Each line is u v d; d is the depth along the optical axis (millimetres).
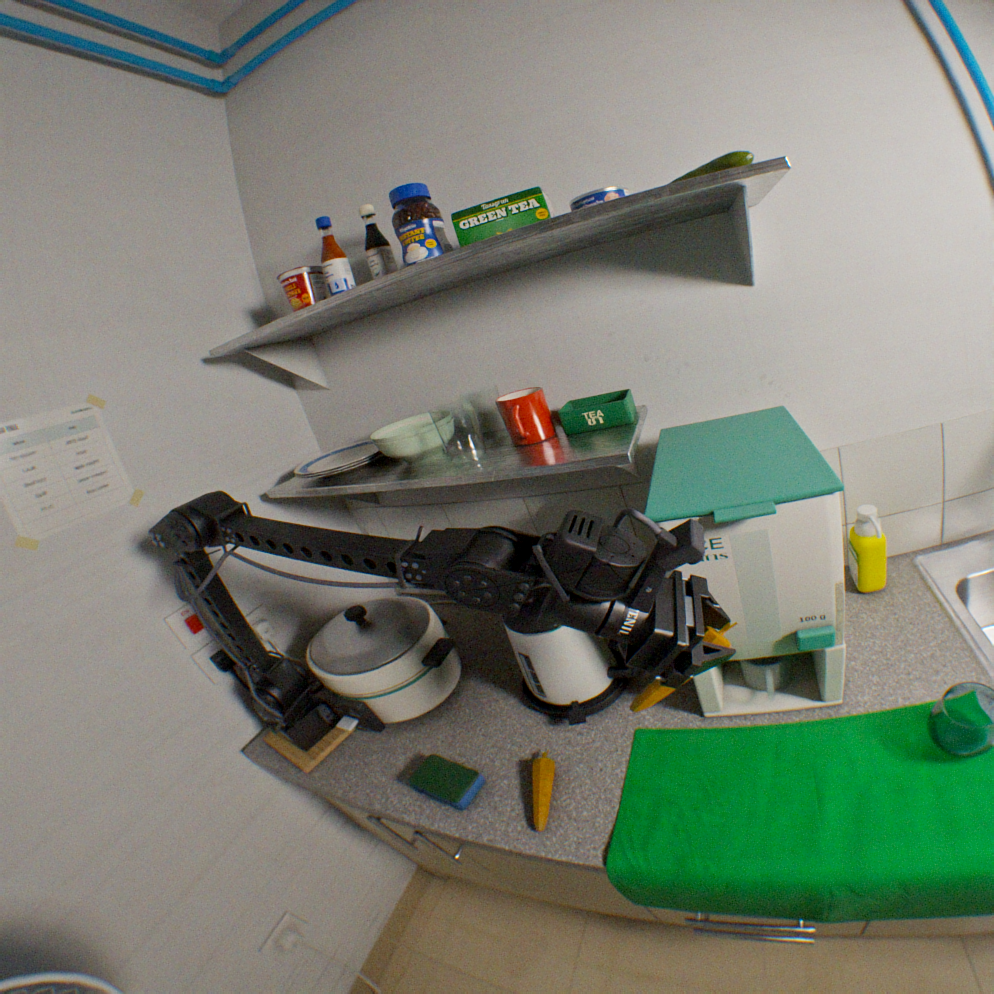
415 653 581
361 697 526
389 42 742
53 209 499
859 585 620
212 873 309
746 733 425
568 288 759
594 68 659
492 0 669
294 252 908
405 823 363
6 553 340
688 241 688
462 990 326
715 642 325
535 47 674
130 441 587
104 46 513
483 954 404
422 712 561
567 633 553
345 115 804
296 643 733
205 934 234
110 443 550
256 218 924
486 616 879
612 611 324
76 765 275
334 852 492
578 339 773
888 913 171
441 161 770
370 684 527
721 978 301
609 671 573
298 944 295
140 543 541
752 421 620
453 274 648
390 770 457
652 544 814
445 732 538
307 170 856
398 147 787
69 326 520
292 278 727
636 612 325
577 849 299
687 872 243
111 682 386
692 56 611
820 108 577
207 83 778
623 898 381
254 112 870
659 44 619
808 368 676
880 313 623
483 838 328
